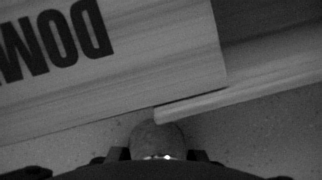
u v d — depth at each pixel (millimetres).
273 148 191
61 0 121
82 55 127
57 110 133
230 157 192
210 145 190
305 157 193
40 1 121
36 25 123
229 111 184
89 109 133
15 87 130
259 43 155
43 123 134
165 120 130
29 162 191
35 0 120
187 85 131
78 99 132
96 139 187
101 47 125
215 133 187
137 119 184
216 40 126
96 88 130
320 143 190
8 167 191
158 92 131
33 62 127
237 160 193
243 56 148
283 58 136
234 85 133
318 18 162
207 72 129
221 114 184
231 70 139
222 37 166
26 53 126
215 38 126
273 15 163
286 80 127
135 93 131
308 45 140
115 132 186
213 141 189
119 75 129
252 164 194
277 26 164
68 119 134
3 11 121
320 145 191
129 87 131
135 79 130
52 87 130
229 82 136
